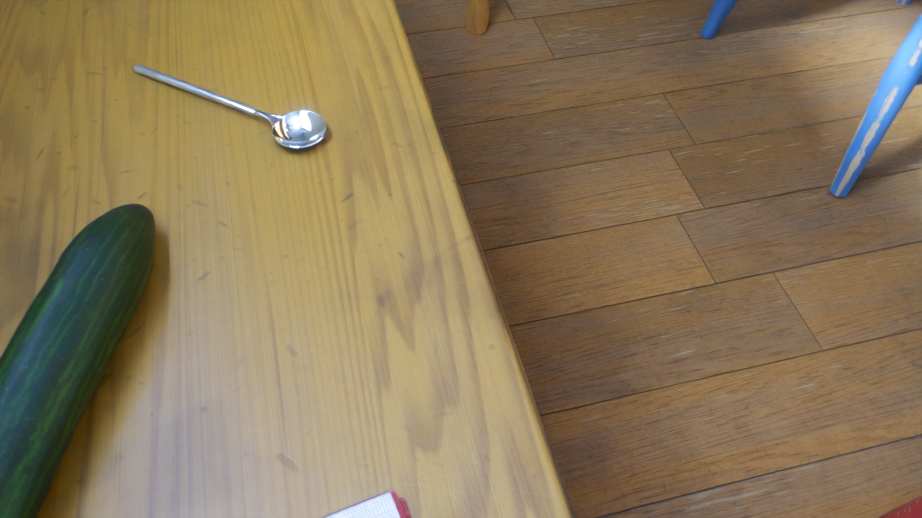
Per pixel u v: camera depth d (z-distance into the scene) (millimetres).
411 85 469
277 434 321
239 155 427
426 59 1218
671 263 962
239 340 350
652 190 1042
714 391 847
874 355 881
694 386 850
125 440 318
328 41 496
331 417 326
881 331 902
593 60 1224
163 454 314
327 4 522
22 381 292
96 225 347
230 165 422
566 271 950
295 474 310
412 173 421
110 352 324
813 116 1146
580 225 999
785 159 1086
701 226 1002
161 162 422
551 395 840
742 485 779
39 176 414
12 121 441
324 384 336
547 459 316
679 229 998
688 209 1021
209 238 388
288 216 399
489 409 330
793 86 1191
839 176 1020
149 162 422
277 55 485
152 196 406
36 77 467
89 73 470
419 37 1255
